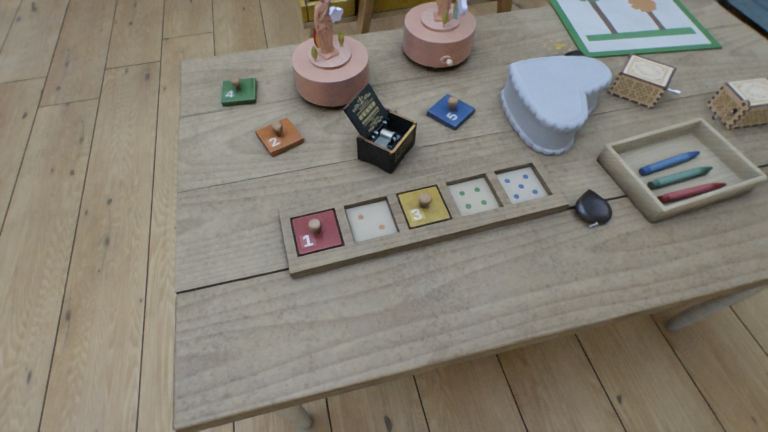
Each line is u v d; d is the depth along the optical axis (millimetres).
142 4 1670
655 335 917
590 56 656
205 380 392
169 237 1065
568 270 453
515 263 458
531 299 435
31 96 1367
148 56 1483
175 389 388
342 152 551
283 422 826
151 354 901
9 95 1371
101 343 916
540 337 416
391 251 461
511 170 524
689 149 542
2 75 1427
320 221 454
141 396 855
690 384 861
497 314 426
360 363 400
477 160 542
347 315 426
